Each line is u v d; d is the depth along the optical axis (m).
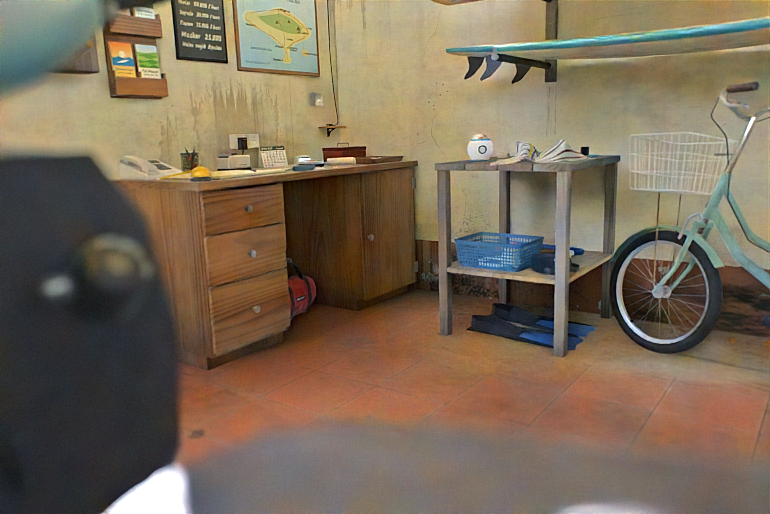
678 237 2.454
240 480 0.315
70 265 0.530
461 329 2.957
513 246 2.631
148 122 2.810
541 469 0.306
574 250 3.043
